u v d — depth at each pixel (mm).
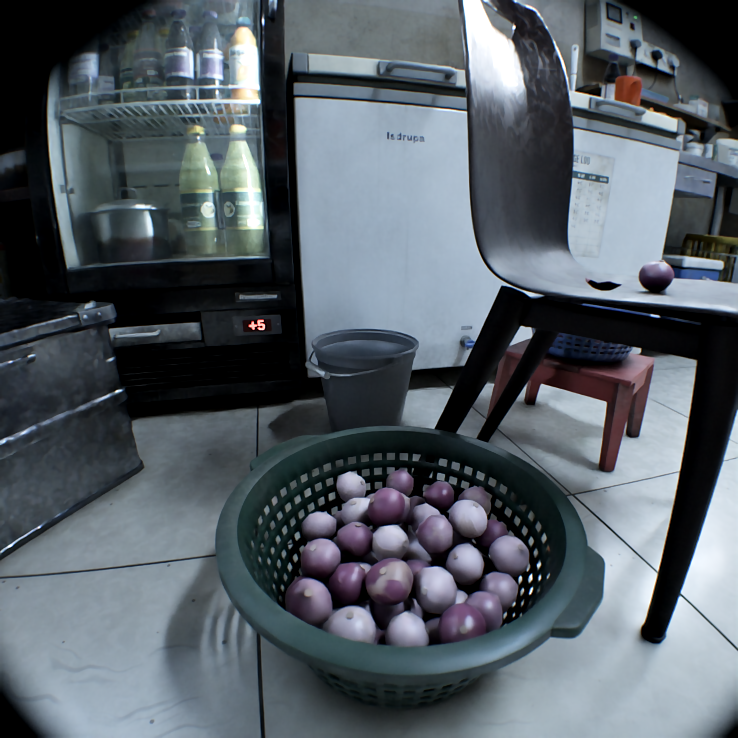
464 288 1177
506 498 553
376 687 364
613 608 549
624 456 936
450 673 286
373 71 889
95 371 723
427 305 1169
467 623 365
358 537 479
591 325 486
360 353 1074
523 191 640
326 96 893
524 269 580
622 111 1059
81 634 488
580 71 1610
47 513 669
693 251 1888
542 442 995
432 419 1105
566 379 893
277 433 1019
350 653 295
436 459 623
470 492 548
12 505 607
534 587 446
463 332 1233
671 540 454
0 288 1143
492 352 565
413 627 372
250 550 437
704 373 390
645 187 1192
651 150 1146
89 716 391
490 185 533
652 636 492
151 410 1132
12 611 503
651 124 1104
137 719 398
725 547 648
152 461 888
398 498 499
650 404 1223
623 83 1139
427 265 1122
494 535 499
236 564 374
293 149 940
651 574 603
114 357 759
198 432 1017
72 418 687
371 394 893
